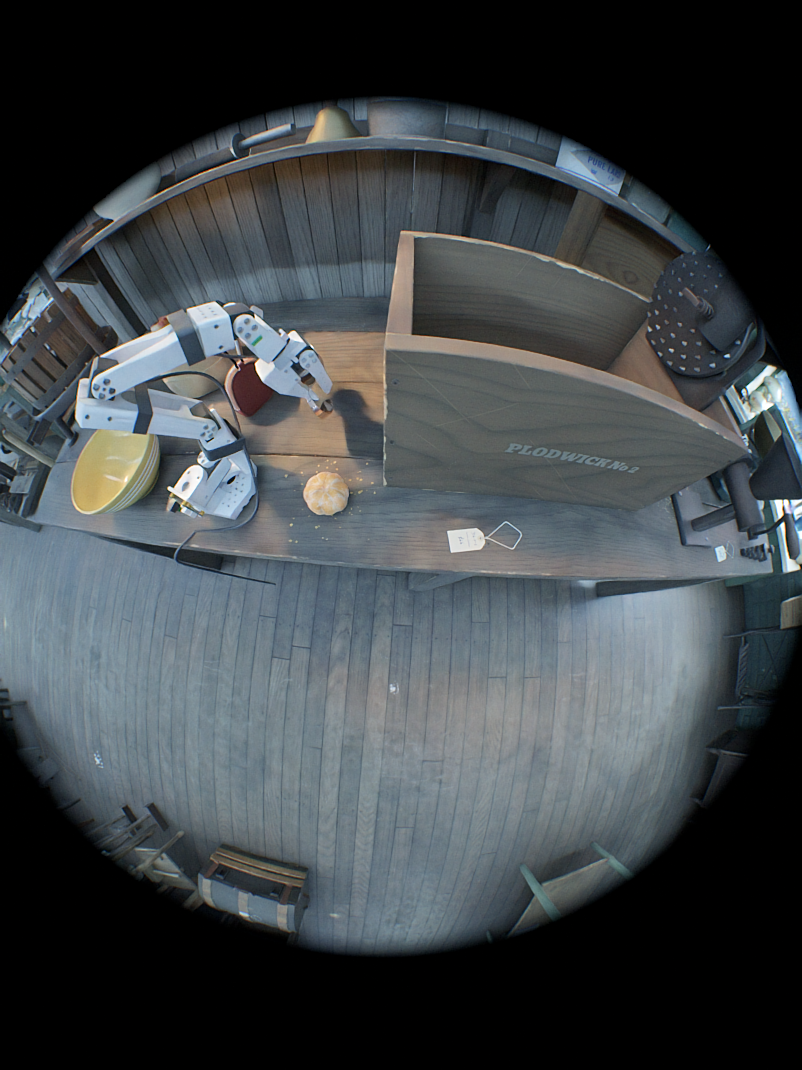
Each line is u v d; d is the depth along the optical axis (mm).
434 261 273
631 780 741
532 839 698
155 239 317
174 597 1079
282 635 1038
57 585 1069
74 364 261
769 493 162
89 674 921
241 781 824
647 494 291
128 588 1085
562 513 353
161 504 362
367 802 813
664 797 638
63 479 387
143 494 333
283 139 158
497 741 890
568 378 156
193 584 1100
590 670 964
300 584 1105
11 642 887
